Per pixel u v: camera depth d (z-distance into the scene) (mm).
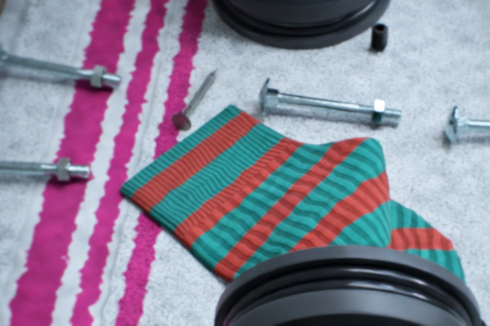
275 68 536
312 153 488
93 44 548
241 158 497
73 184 497
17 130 517
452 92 524
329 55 540
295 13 527
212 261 467
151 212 484
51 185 497
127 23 556
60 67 527
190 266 470
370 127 513
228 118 512
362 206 459
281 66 536
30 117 521
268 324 359
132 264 472
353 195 462
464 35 545
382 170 474
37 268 472
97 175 500
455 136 496
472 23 550
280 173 487
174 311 458
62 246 478
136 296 462
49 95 529
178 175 494
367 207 459
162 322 455
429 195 489
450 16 553
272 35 541
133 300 461
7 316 458
